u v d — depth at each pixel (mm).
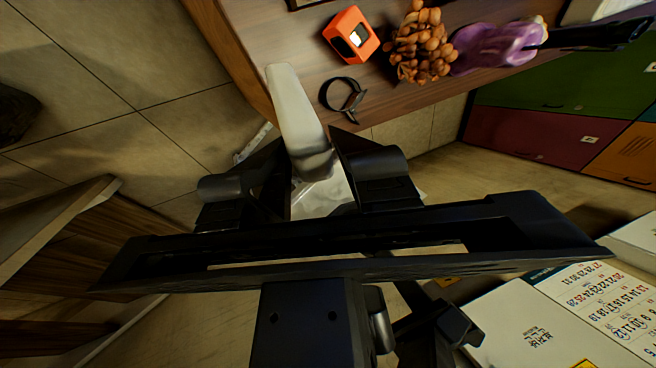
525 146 1433
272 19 234
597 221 1013
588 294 792
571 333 647
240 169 93
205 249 69
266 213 91
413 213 59
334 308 50
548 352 627
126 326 1164
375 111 378
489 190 1346
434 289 945
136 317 1190
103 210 974
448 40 333
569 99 1101
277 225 70
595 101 1025
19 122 709
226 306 1136
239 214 71
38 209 807
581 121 1113
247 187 79
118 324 1158
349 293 53
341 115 357
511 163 1504
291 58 268
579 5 353
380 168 67
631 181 1069
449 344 189
